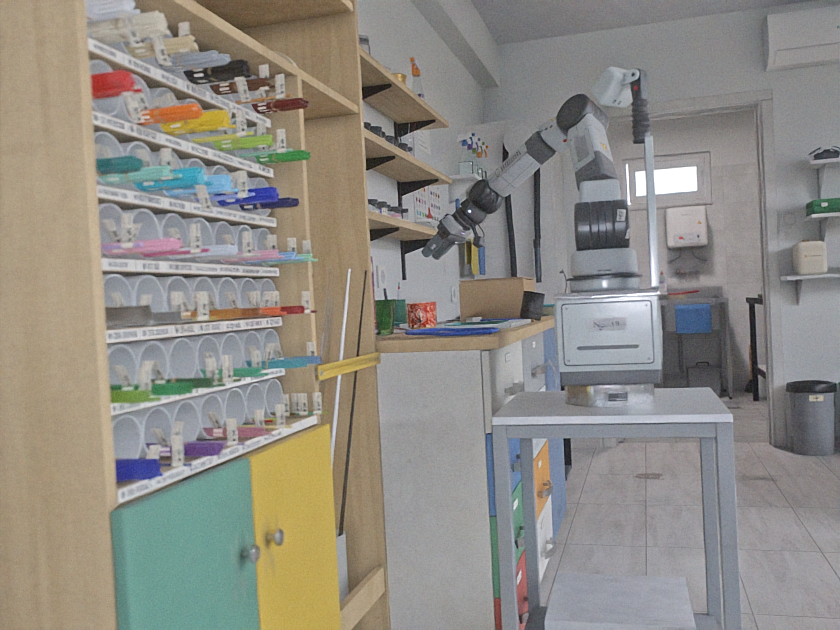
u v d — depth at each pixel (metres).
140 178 1.060
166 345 1.214
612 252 1.694
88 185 0.939
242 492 1.217
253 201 1.343
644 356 1.573
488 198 2.102
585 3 4.472
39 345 0.964
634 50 4.899
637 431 1.509
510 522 1.576
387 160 2.659
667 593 1.736
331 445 1.726
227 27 1.286
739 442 4.963
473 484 1.852
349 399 1.909
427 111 3.064
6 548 0.988
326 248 1.911
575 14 4.640
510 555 1.578
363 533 1.912
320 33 1.895
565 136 1.983
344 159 1.890
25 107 0.957
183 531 1.060
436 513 1.879
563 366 1.617
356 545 1.918
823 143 4.632
